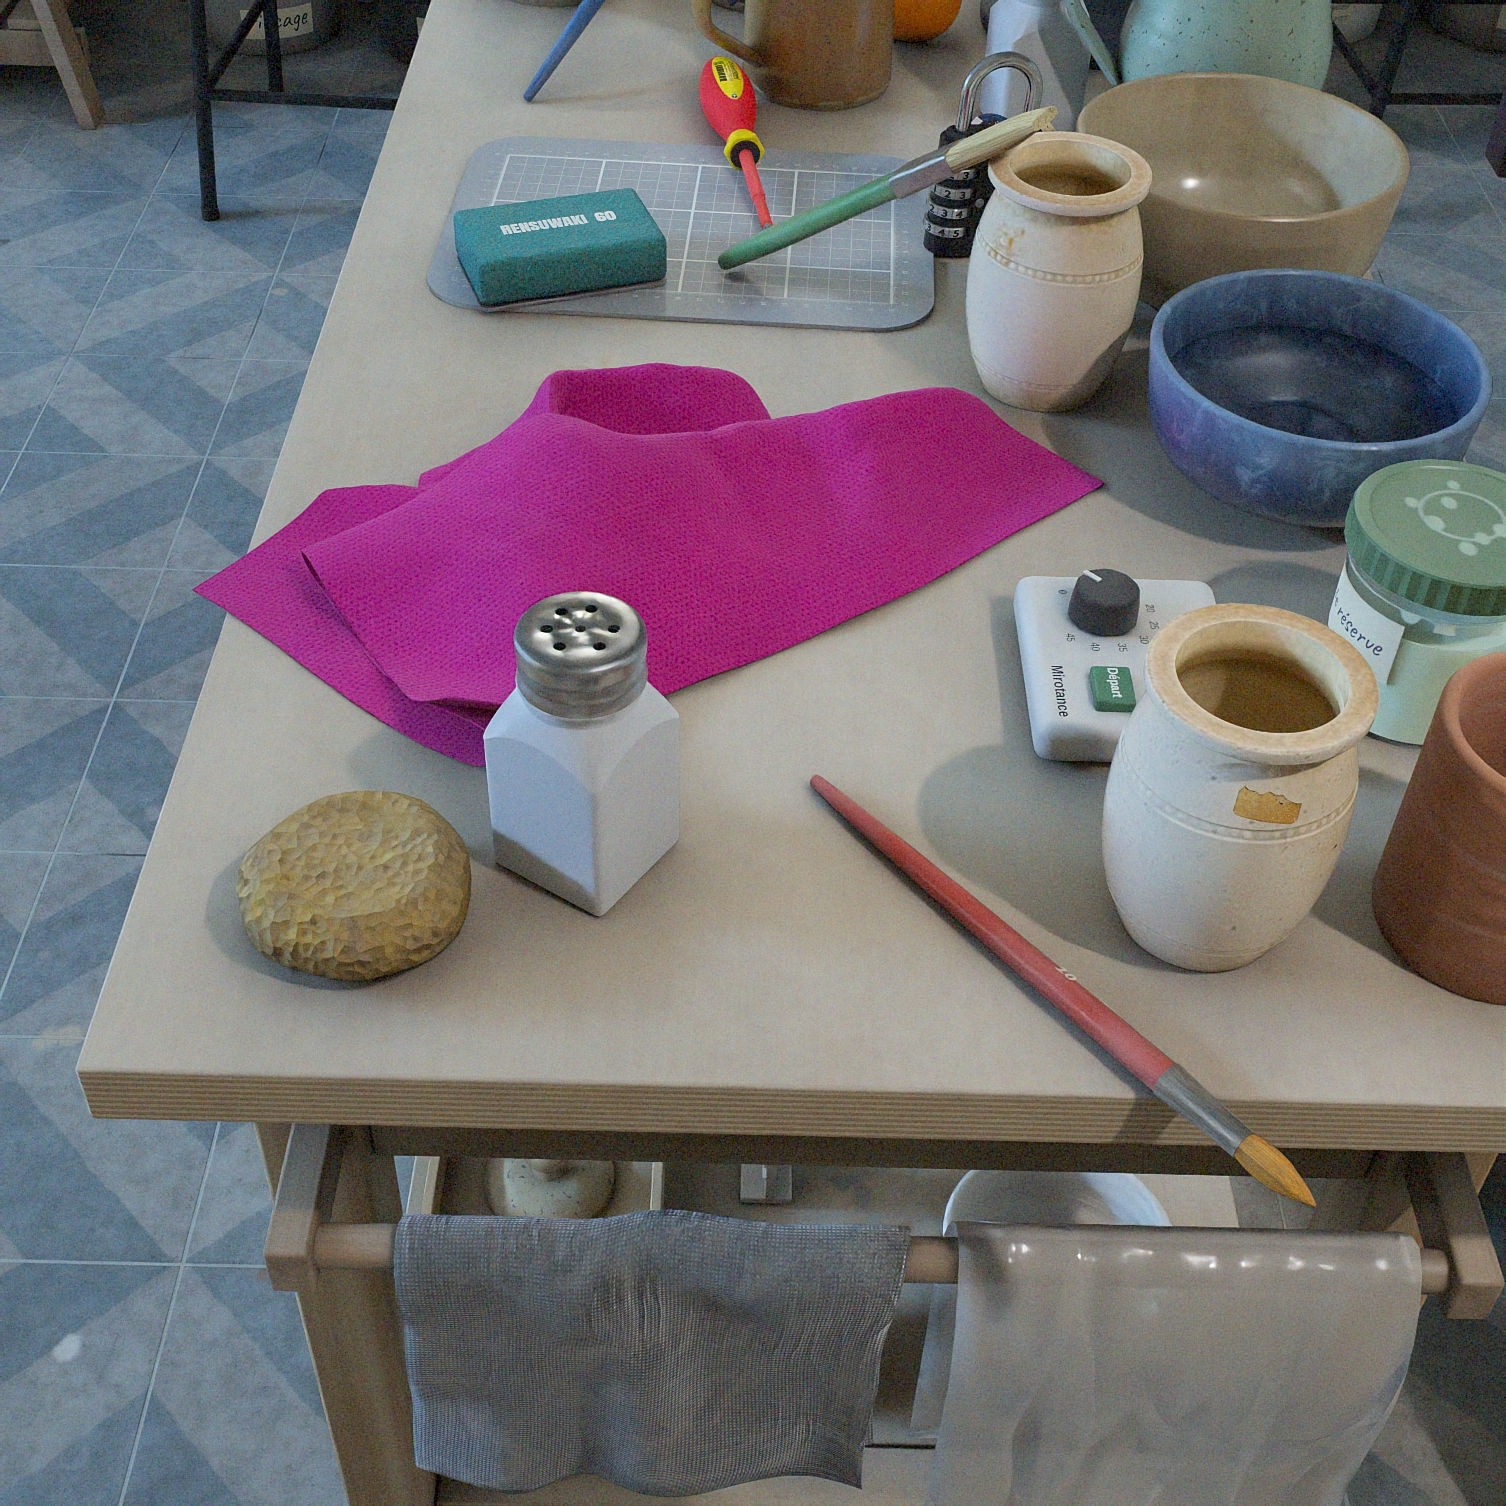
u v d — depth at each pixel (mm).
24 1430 1390
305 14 3089
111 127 2909
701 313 890
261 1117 582
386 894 586
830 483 770
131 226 2688
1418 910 599
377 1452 871
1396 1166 715
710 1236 662
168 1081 571
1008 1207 1021
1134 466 814
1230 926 579
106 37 3145
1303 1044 589
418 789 658
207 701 688
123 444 2300
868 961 608
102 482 2242
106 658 2014
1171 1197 1056
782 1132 586
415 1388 713
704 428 792
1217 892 568
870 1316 670
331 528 758
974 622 734
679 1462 730
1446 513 661
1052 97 1018
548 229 892
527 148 1007
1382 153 883
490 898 622
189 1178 1550
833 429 783
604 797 583
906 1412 959
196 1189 1543
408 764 667
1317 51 951
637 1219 665
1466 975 598
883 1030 588
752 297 902
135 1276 1484
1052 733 664
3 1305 1462
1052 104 1021
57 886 1777
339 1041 578
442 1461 754
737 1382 712
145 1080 570
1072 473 807
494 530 716
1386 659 668
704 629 709
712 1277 660
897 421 793
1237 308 816
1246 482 741
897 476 778
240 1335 1450
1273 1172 541
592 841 593
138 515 2198
